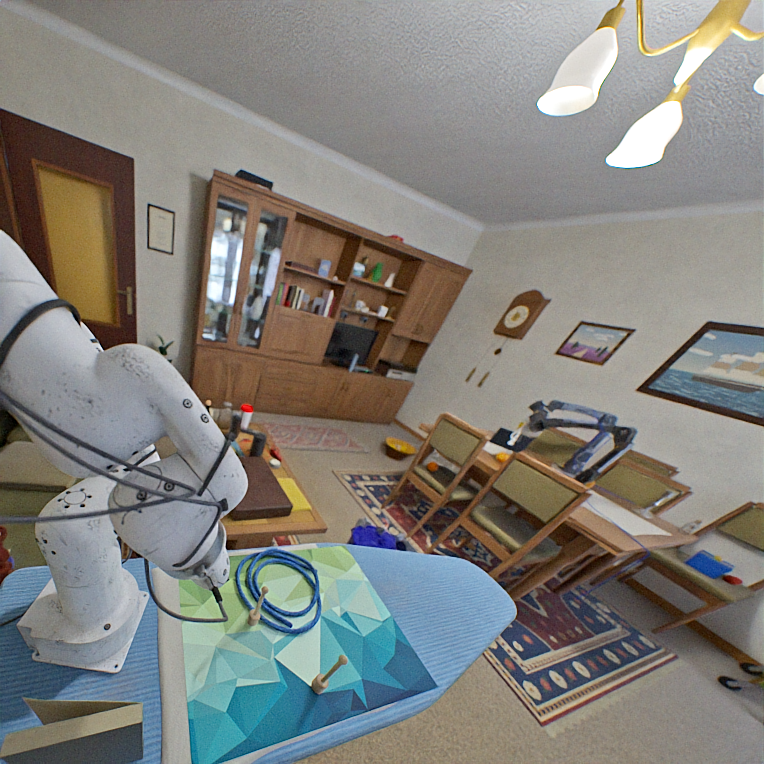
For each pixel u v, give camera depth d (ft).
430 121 6.314
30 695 1.213
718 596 5.637
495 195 8.699
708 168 5.604
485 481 6.203
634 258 7.689
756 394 6.091
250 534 3.924
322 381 11.850
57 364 0.619
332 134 7.768
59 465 0.681
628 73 4.258
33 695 1.215
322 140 8.188
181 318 10.374
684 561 6.269
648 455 7.425
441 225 10.748
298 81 6.160
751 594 5.759
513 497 5.196
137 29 5.895
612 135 5.425
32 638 1.193
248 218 8.175
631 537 4.561
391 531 7.331
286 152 8.427
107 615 1.282
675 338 7.067
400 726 3.867
